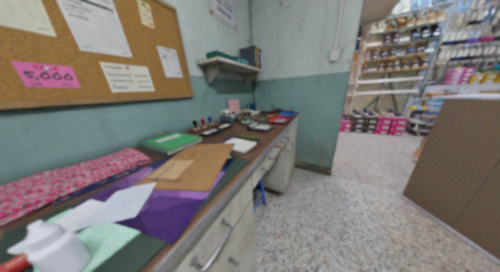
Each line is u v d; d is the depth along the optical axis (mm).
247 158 450
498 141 678
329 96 1228
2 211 265
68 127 446
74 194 318
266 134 690
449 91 2517
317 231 900
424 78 2630
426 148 960
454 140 825
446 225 881
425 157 969
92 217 243
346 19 1009
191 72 832
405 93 2794
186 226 227
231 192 321
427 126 2519
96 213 252
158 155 512
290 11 1168
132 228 220
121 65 531
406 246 789
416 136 2409
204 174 352
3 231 237
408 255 747
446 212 877
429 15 2231
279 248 815
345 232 884
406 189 1102
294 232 902
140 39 577
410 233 856
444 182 879
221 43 1036
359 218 972
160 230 216
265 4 1247
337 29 1043
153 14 608
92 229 223
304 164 1583
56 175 391
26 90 368
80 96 451
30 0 358
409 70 2660
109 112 528
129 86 561
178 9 718
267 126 778
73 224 229
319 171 1516
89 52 457
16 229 235
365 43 2764
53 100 404
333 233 882
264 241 858
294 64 1288
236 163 414
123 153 508
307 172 1544
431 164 938
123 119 569
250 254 554
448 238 817
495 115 682
